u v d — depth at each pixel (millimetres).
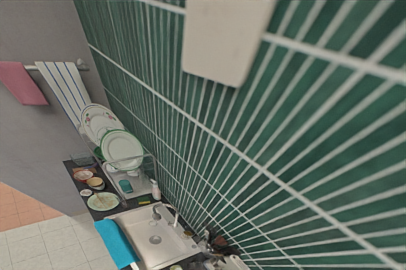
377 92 136
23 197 1812
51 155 975
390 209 169
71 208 1589
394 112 134
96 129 643
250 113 236
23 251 1483
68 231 1638
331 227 233
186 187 601
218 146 332
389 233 182
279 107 201
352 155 170
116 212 861
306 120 186
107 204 875
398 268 194
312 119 181
